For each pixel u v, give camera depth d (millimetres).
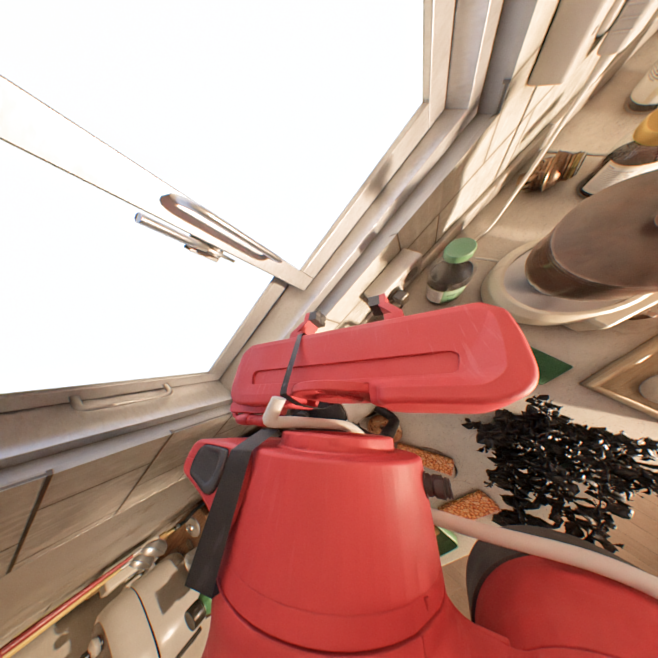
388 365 104
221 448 98
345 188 227
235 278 259
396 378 94
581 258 197
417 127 221
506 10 160
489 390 68
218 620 51
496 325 86
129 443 235
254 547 57
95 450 214
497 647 54
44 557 292
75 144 97
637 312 263
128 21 88
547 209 359
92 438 214
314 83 144
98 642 614
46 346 182
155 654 614
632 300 260
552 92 263
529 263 258
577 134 346
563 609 61
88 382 233
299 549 53
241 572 54
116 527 401
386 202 256
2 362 170
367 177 236
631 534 811
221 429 382
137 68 97
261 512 62
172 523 810
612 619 57
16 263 137
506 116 235
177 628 670
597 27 168
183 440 309
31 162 114
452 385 74
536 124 301
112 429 225
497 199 394
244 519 64
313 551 52
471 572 100
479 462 388
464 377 79
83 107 96
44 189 123
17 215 124
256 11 107
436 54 177
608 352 318
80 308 177
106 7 83
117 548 528
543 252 230
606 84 332
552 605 63
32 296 153
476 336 90
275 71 127
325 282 293
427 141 236
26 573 292
